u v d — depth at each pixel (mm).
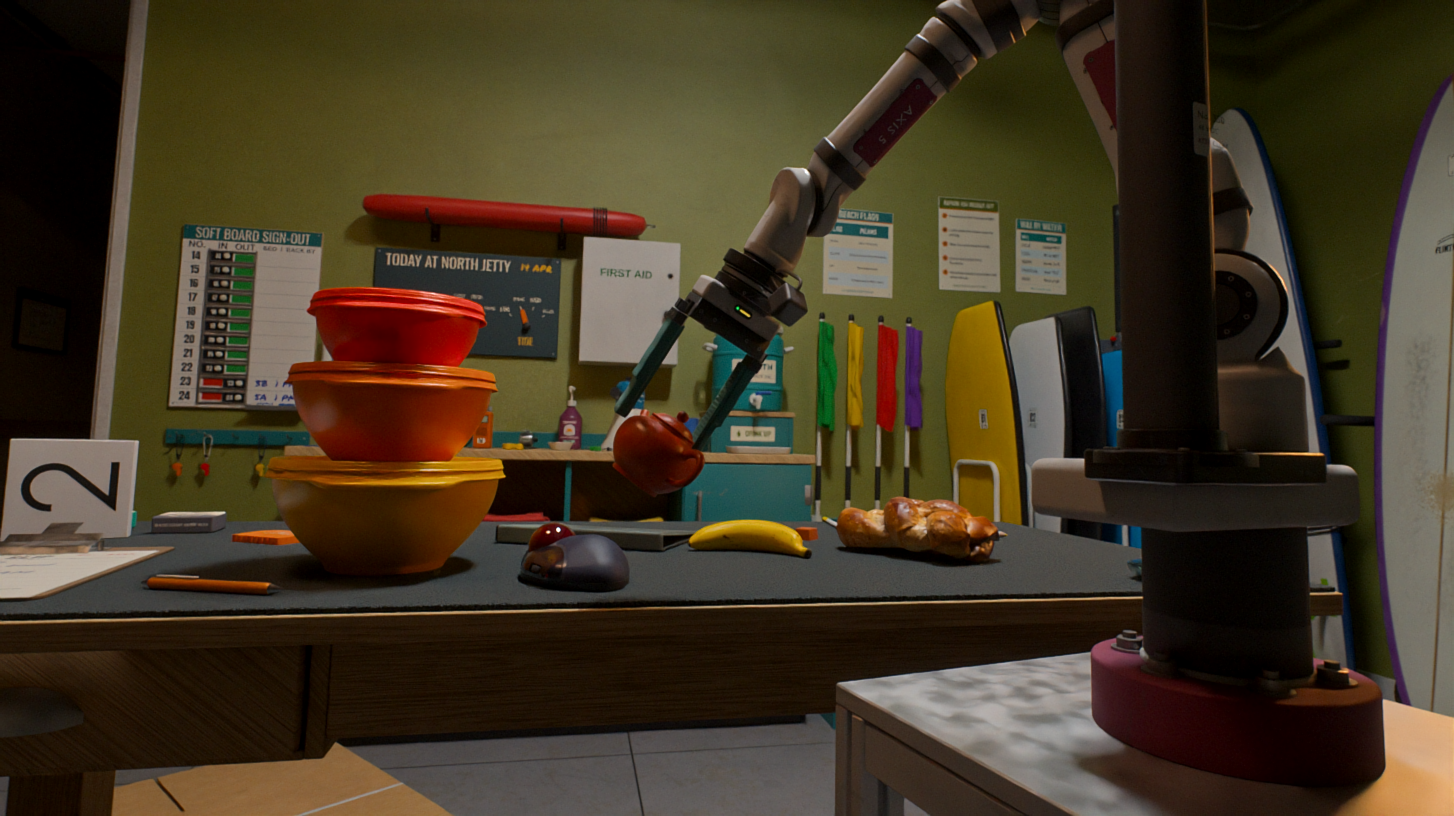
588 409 3044
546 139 3096
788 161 3293
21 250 4510
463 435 867
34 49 4083
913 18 3465
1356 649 3223
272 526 1215
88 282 5138
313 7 2960
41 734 631
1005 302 3443
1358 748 471
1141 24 495
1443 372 2564
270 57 2915
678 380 3124
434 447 839
